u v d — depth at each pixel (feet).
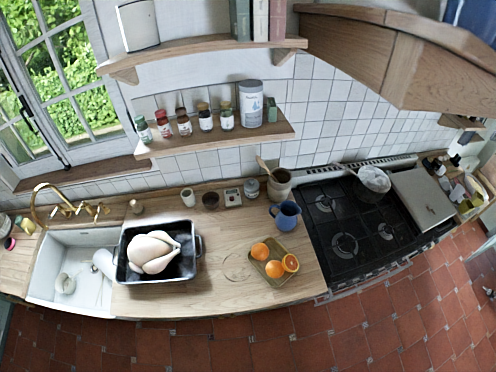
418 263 4.624
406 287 4.194
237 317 4.244
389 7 0.763
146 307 2.036
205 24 1.644
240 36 1.094
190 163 2.980
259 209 3.111
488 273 3.465
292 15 1.671
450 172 3.380
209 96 2.259
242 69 2.089
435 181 3.306
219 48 1.308
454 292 3.561
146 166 2.797
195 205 3.200
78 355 2.910
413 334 3.156
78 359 2.824
